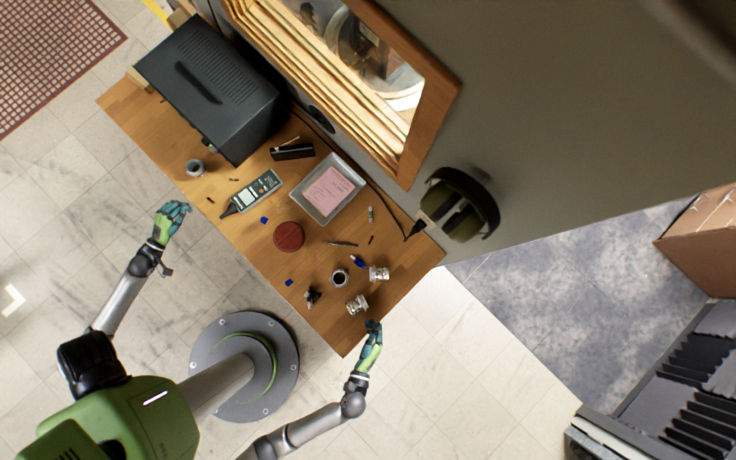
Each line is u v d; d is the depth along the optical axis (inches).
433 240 57.95
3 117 93.55
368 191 57.93
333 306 55.45
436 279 91.81
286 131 58.79
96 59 96.38
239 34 54.02
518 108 21.08
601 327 91.38
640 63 14.14
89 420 36.63
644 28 13.14
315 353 88.57
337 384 87.80
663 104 14.64
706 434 66.82
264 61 54.67
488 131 24.97
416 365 88.95
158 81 50.35
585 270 93.13
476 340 90.17
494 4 17.12
